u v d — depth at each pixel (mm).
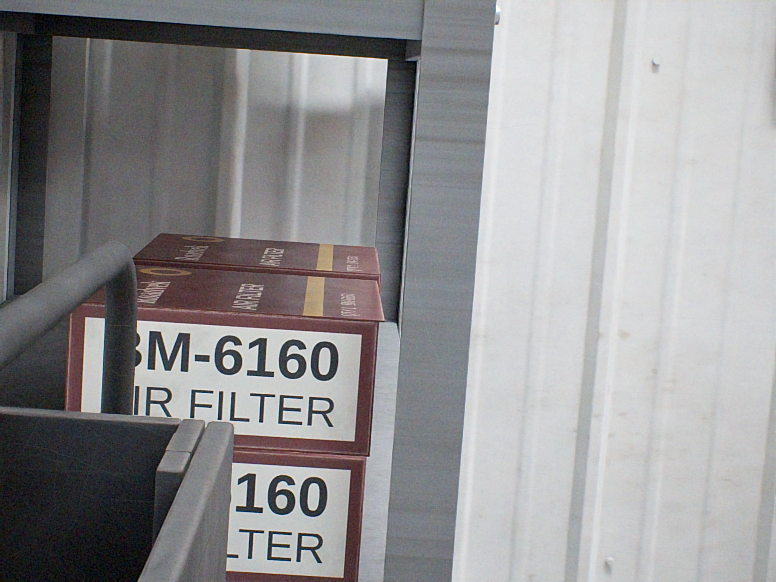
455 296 796
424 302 796
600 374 1892
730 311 1901
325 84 1861
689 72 1863
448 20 778
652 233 1890
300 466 863
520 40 1858
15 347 377
